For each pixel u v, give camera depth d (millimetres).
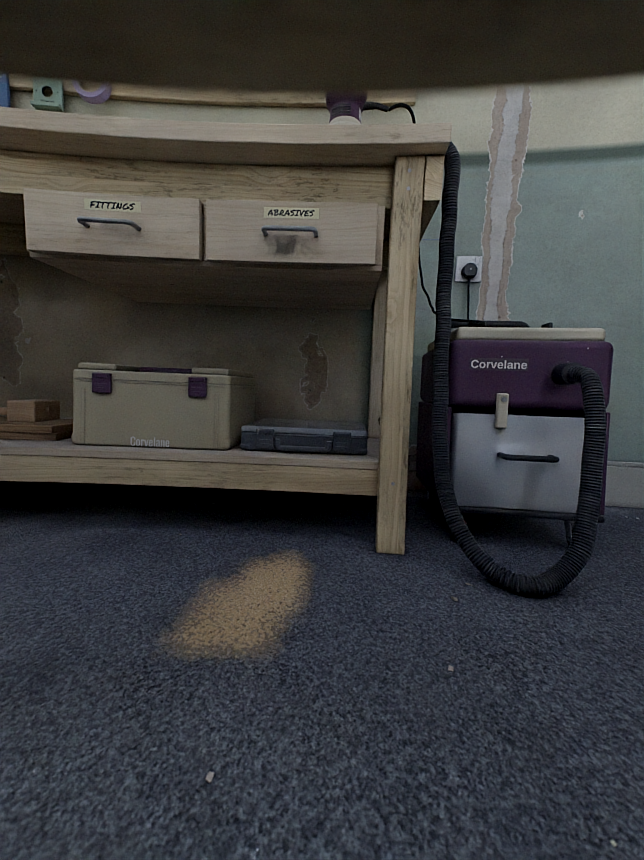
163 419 1048
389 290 906
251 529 1054
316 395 1506
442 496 888
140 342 1531
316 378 1503
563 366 934
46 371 1554
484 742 462
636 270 1432
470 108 1436
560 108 1423
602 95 1416
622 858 376
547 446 982
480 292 1460
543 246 1443
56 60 92
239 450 1060
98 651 582
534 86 93
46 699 504
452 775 424
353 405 1500
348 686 526
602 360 967
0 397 1566
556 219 1437
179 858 352
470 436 990
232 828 371
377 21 78
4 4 81
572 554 800
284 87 94
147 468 992
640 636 684
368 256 895
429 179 891
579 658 614
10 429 1123
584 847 379
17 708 494
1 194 992
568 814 402
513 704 517
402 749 446
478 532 1106
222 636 615
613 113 1416
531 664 591
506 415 967
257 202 902
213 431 1042
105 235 923
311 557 896
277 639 611
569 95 1420
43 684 527
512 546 1020
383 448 922
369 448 1182
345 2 75
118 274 1063
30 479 1007
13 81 1491
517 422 983
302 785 405
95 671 545
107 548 919
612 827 397
